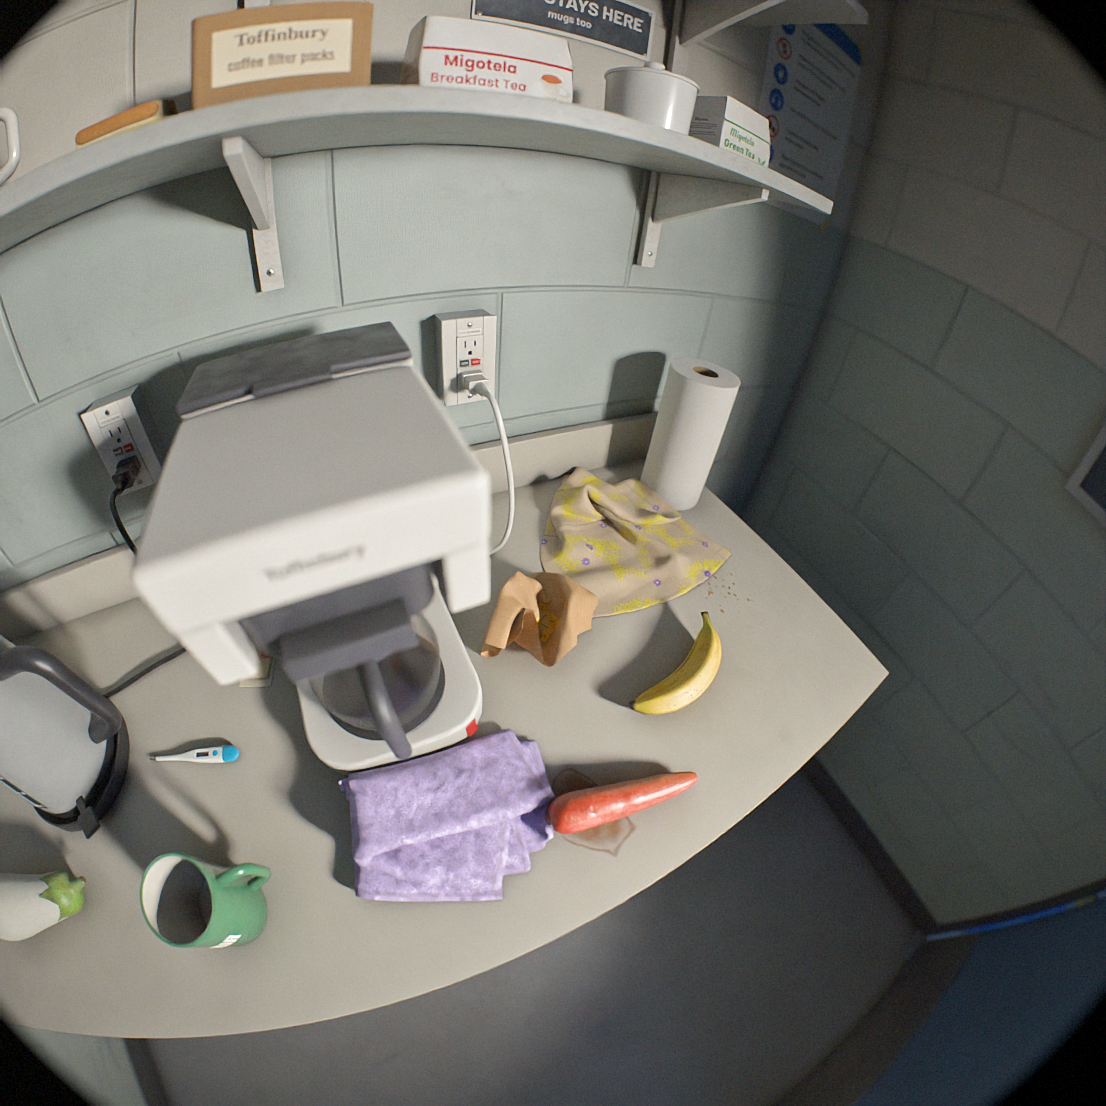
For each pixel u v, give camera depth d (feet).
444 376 1.670
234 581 0.567
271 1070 1.423
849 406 2.782
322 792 1.165
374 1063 1.741
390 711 0.906
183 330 1.120
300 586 0.642
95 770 0.879
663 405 2.083
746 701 1.543
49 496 1.092
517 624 1.517
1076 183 0.673
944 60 0.890
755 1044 1.926
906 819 2.759
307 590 0.655
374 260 1.338
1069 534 1.432
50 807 0.692
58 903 0.500
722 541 2.209
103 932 0.574
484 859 1.031
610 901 1.018
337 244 1.230
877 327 2.346
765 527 3.925
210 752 1.141
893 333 2.252
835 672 1.648
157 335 1.071
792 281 2.340
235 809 1.052
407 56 0.662
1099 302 0.884
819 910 2.845
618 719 1.473
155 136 0.369
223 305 1.153
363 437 0.746
